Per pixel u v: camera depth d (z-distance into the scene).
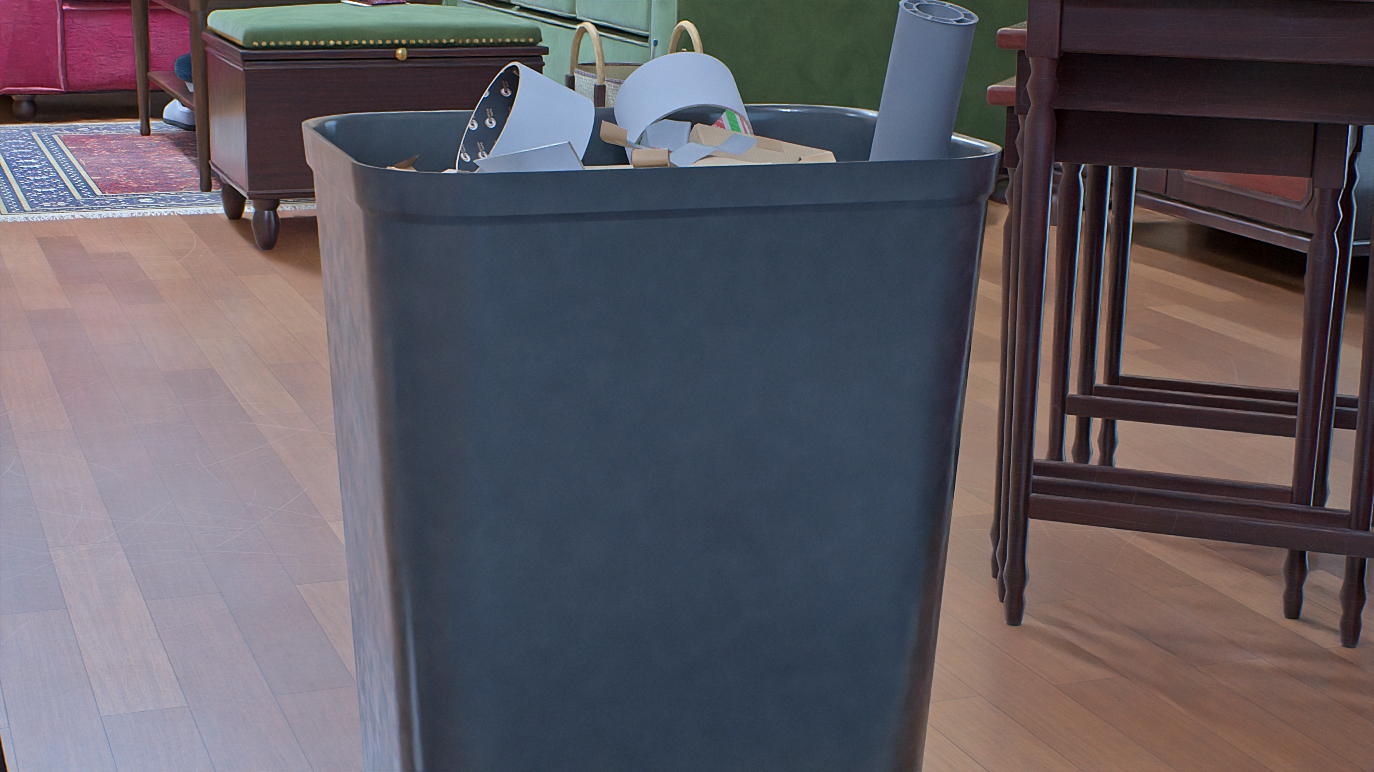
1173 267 3.693
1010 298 1.931
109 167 4.595
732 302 1.210
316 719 1.697
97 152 4.820
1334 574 2.093
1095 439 2.571
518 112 1.255
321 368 2.856
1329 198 1.872
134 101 5.857
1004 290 1.988
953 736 1.687
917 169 1.221
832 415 1.249
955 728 1.702
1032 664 1.842
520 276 1.165
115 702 1.724
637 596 1.239
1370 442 1.848
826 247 1.220
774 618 1.273
